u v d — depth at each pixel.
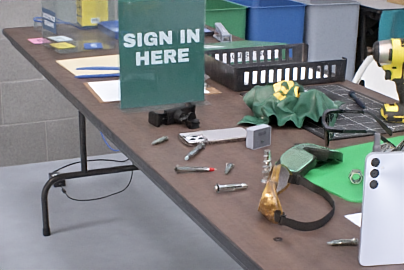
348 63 3.823
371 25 4.463
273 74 2.194
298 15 3.650
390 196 1.141
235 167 1.590
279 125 1.832
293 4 3.770
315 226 1.298
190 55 2.025
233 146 1.718
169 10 1.974
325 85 2.232
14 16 3.729
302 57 2.499
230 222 1.331
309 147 1.561
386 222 1.152
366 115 1.940
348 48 3.799
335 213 1.364
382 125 1.772
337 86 2.222
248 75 2.169
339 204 1.403
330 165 1.588
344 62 2.267
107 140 4.068
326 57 3.768
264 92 1.910
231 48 2.406
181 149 1.699
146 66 1.990
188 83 2.043
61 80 2.308
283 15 3.622
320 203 1.408
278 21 3.621
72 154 4.019
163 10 1.969
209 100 2.085
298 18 3.654
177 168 1.548
